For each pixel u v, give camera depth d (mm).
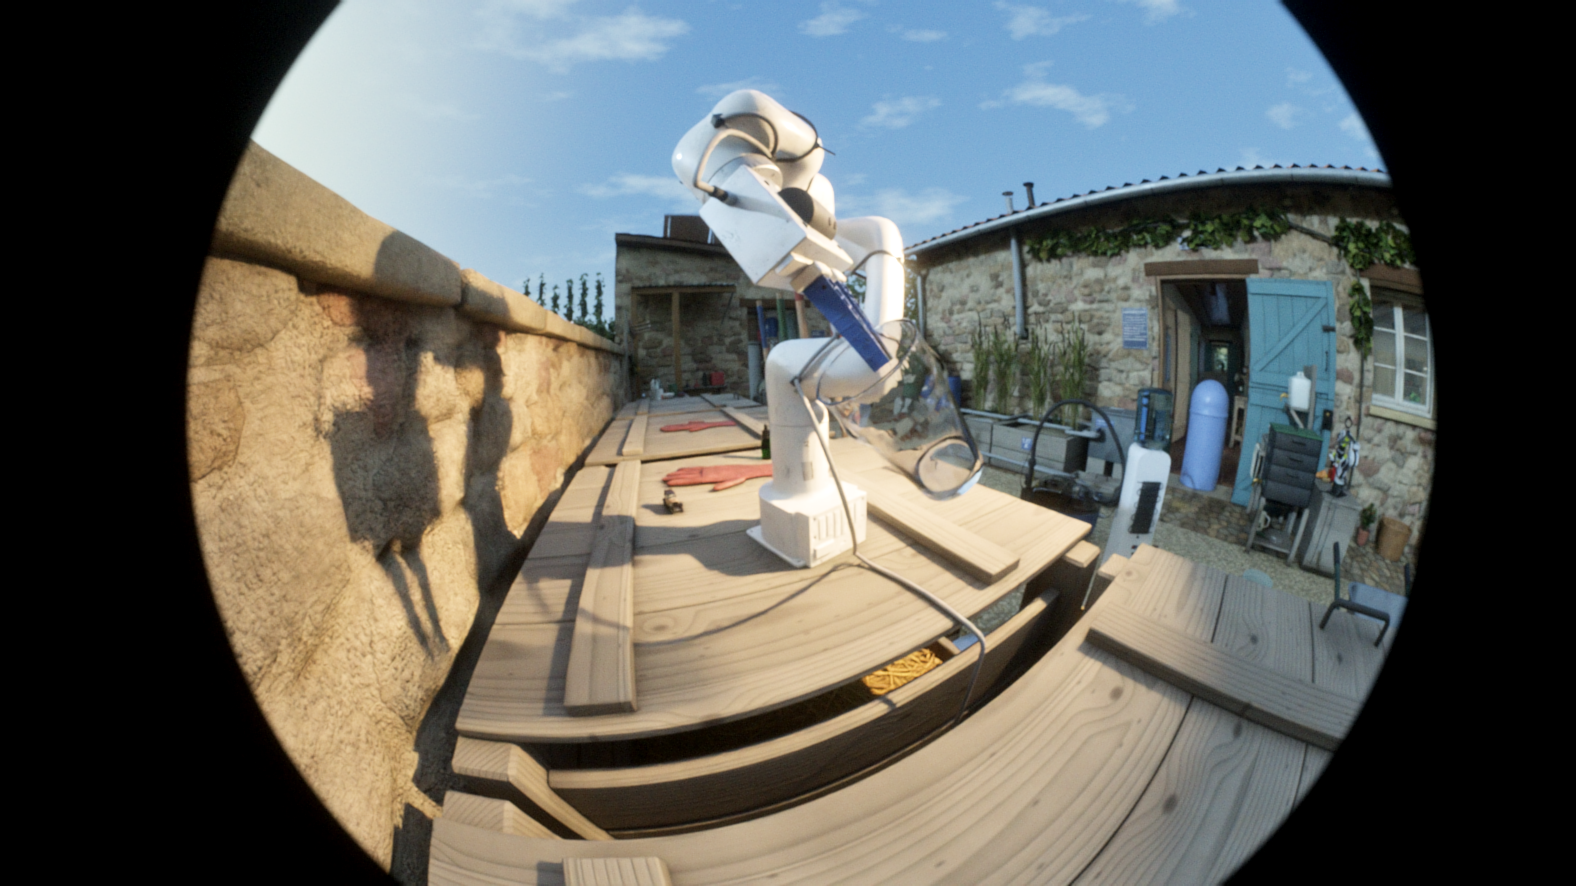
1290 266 802
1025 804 99
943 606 322
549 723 155
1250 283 1238
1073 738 135
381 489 175
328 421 109
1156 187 1683
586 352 1507
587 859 53
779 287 279
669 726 187
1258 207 934
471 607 290
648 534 505
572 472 1086
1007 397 3867
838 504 443
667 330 5077
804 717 511
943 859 77
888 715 268
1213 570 230
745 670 255
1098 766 102
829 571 417
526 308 598
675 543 482
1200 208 1530
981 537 463
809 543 418
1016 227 3653
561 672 213
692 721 195
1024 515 511
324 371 105
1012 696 195
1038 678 204
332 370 117
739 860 85
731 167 255
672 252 4895
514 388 609
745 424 1327
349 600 92
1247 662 84
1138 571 296
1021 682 206
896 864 80
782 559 446
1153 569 288
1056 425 3099
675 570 412
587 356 1544
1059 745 134
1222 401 1793
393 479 198
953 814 108
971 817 102
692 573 408
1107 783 84
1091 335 3040
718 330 5398
